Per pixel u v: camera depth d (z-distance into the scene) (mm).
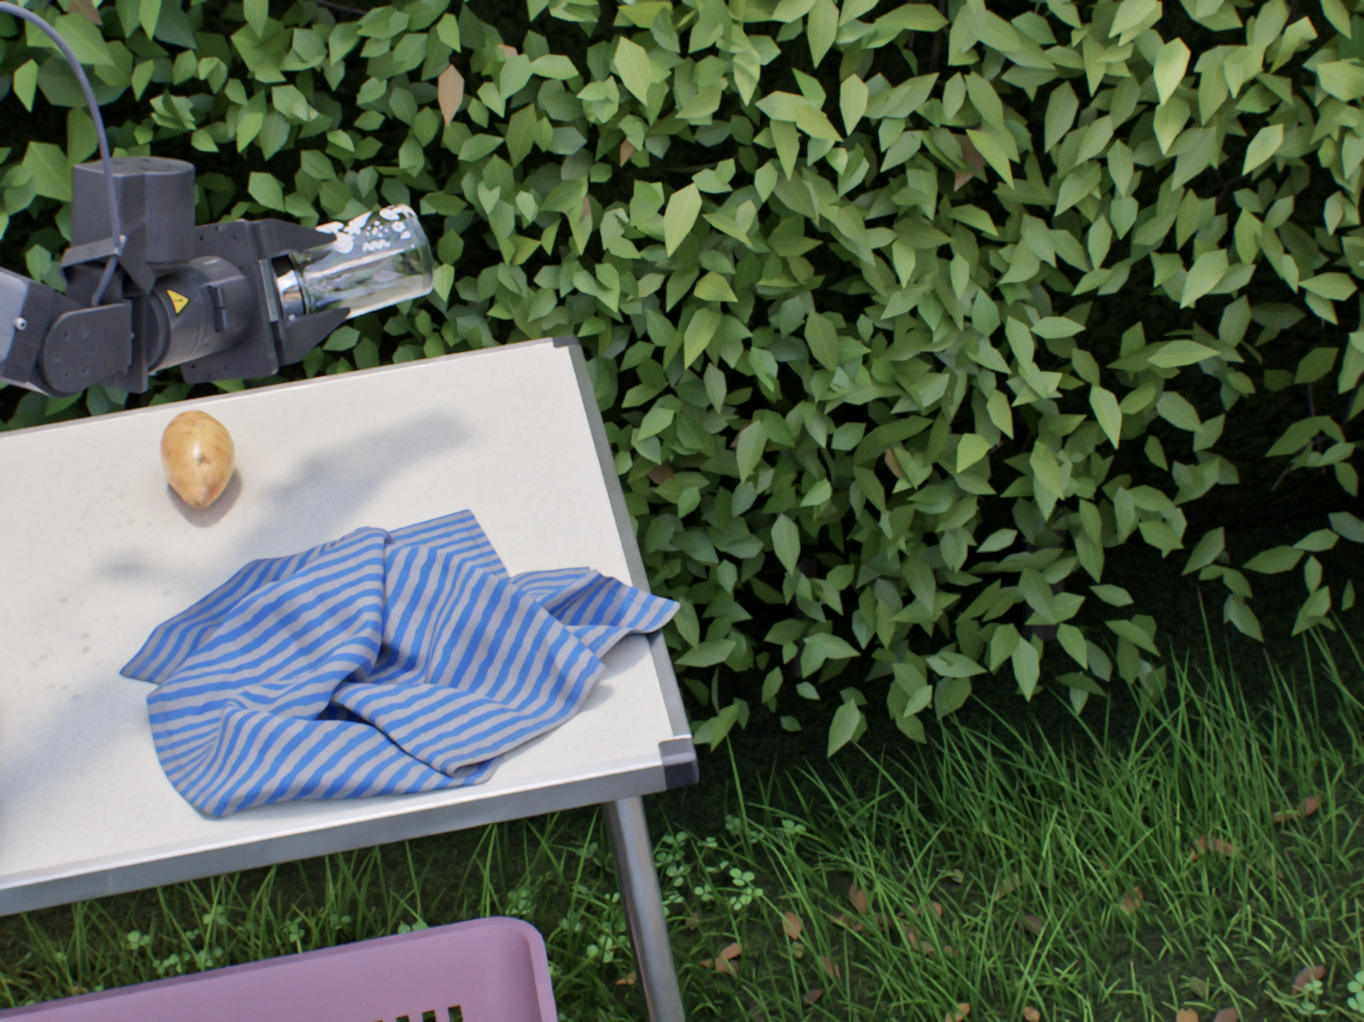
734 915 2357
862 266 2122
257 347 1595
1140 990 2189
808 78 1992
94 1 1910
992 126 2031
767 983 2270
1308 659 2451
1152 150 2098
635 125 1991
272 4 2094
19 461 1823
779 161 2005
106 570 1676
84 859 1407
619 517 1659
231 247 1585
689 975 2210
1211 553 2462
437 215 2198
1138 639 2428
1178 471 2367
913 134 2030
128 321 1477
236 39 1971
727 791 2520
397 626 1524
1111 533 2421
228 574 1654
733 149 2145
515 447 1757
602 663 1516
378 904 2430
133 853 1406
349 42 1980
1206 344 2280
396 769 1424
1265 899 2291
